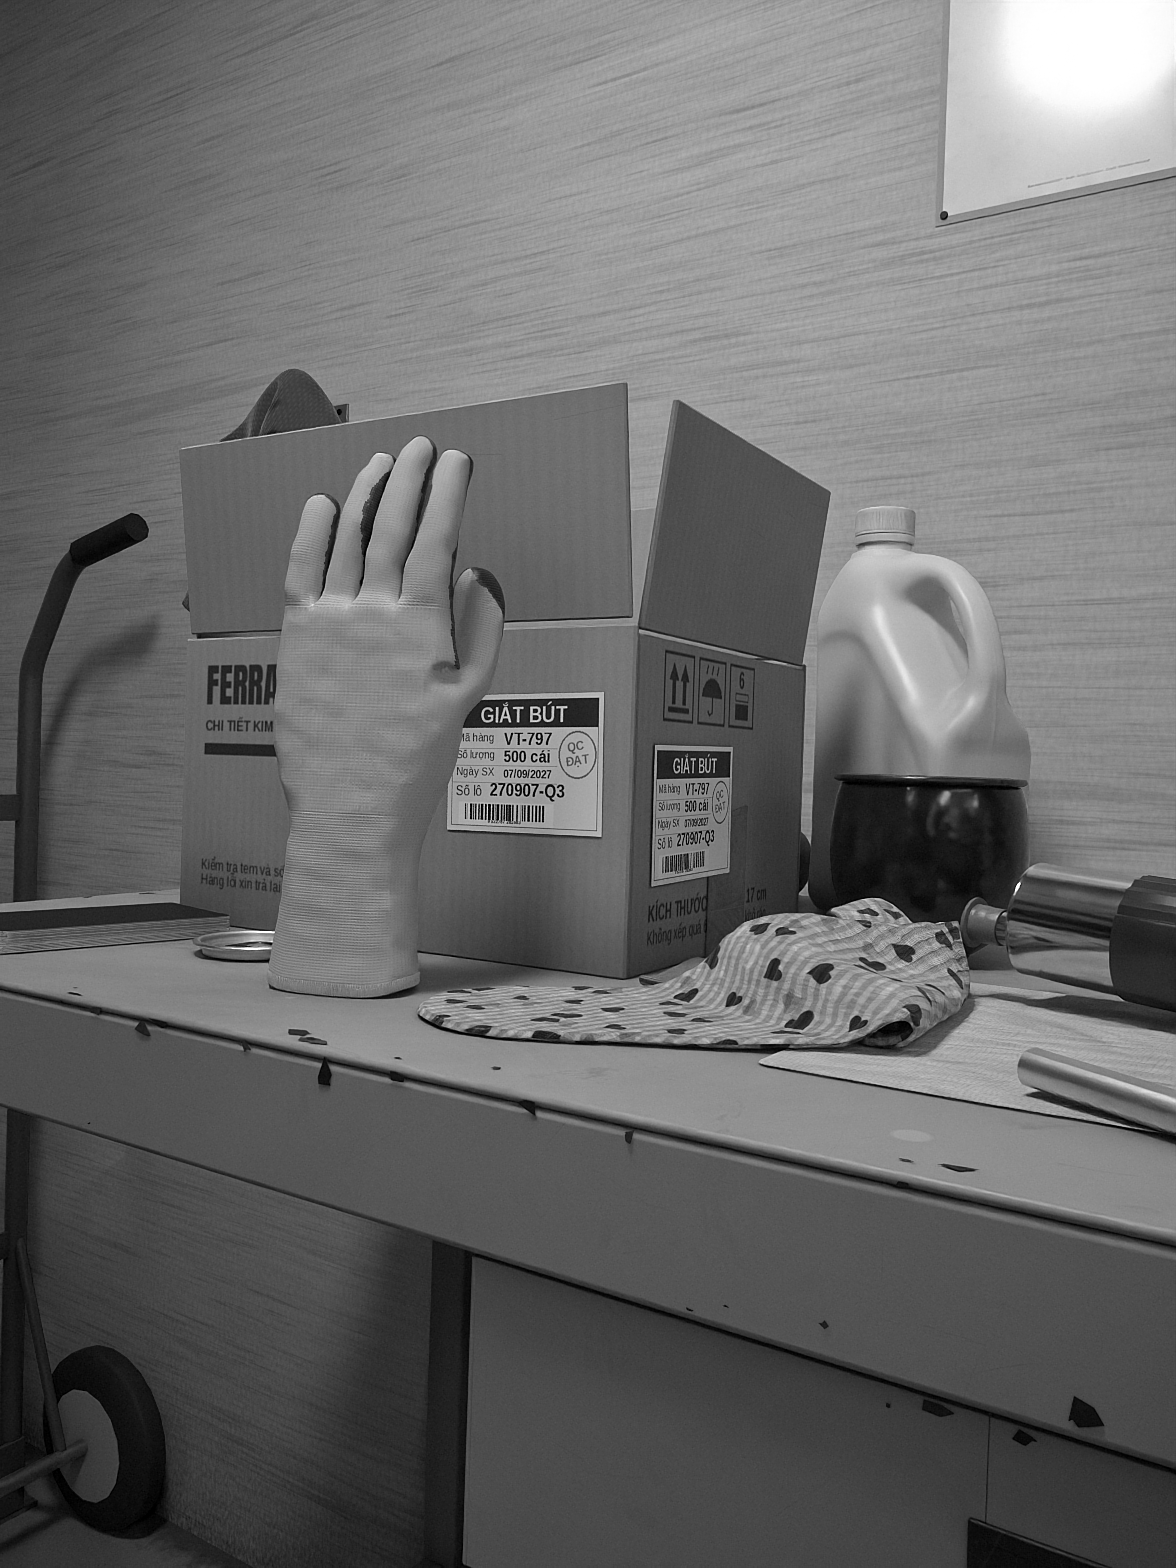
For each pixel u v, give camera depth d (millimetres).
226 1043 441
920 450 959
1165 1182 305
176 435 1441
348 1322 1280
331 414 1219
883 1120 351
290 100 1342
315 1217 1308
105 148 1518
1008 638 921
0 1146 1622
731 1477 337
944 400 949
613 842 569
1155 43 868
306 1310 1314
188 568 711
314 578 522
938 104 953
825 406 1002
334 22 1307
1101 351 887
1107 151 885
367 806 503
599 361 1121
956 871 616
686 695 611
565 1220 360
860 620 829
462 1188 381
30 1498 1455
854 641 835
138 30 1485
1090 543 890
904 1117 355
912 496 962
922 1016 431
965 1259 297
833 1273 315
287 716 518
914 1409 310
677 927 611
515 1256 370
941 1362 300
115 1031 475
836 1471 321
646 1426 352
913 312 963
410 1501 1233
